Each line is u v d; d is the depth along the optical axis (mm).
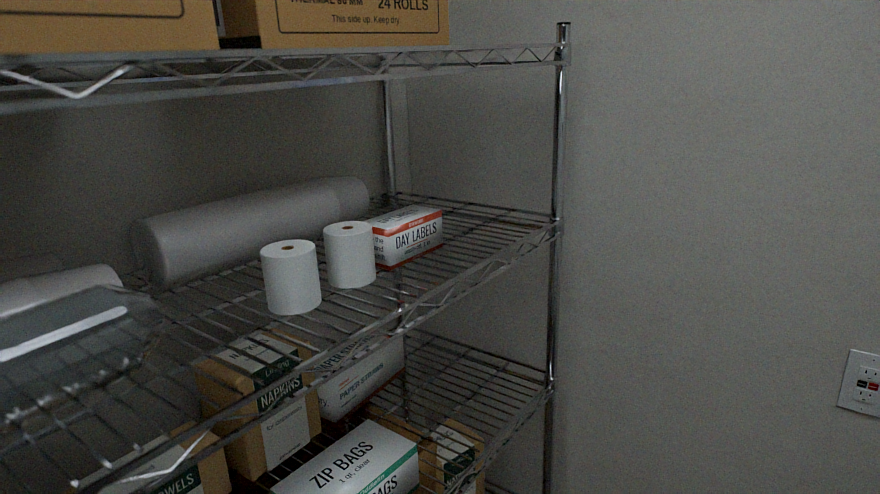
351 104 1232
